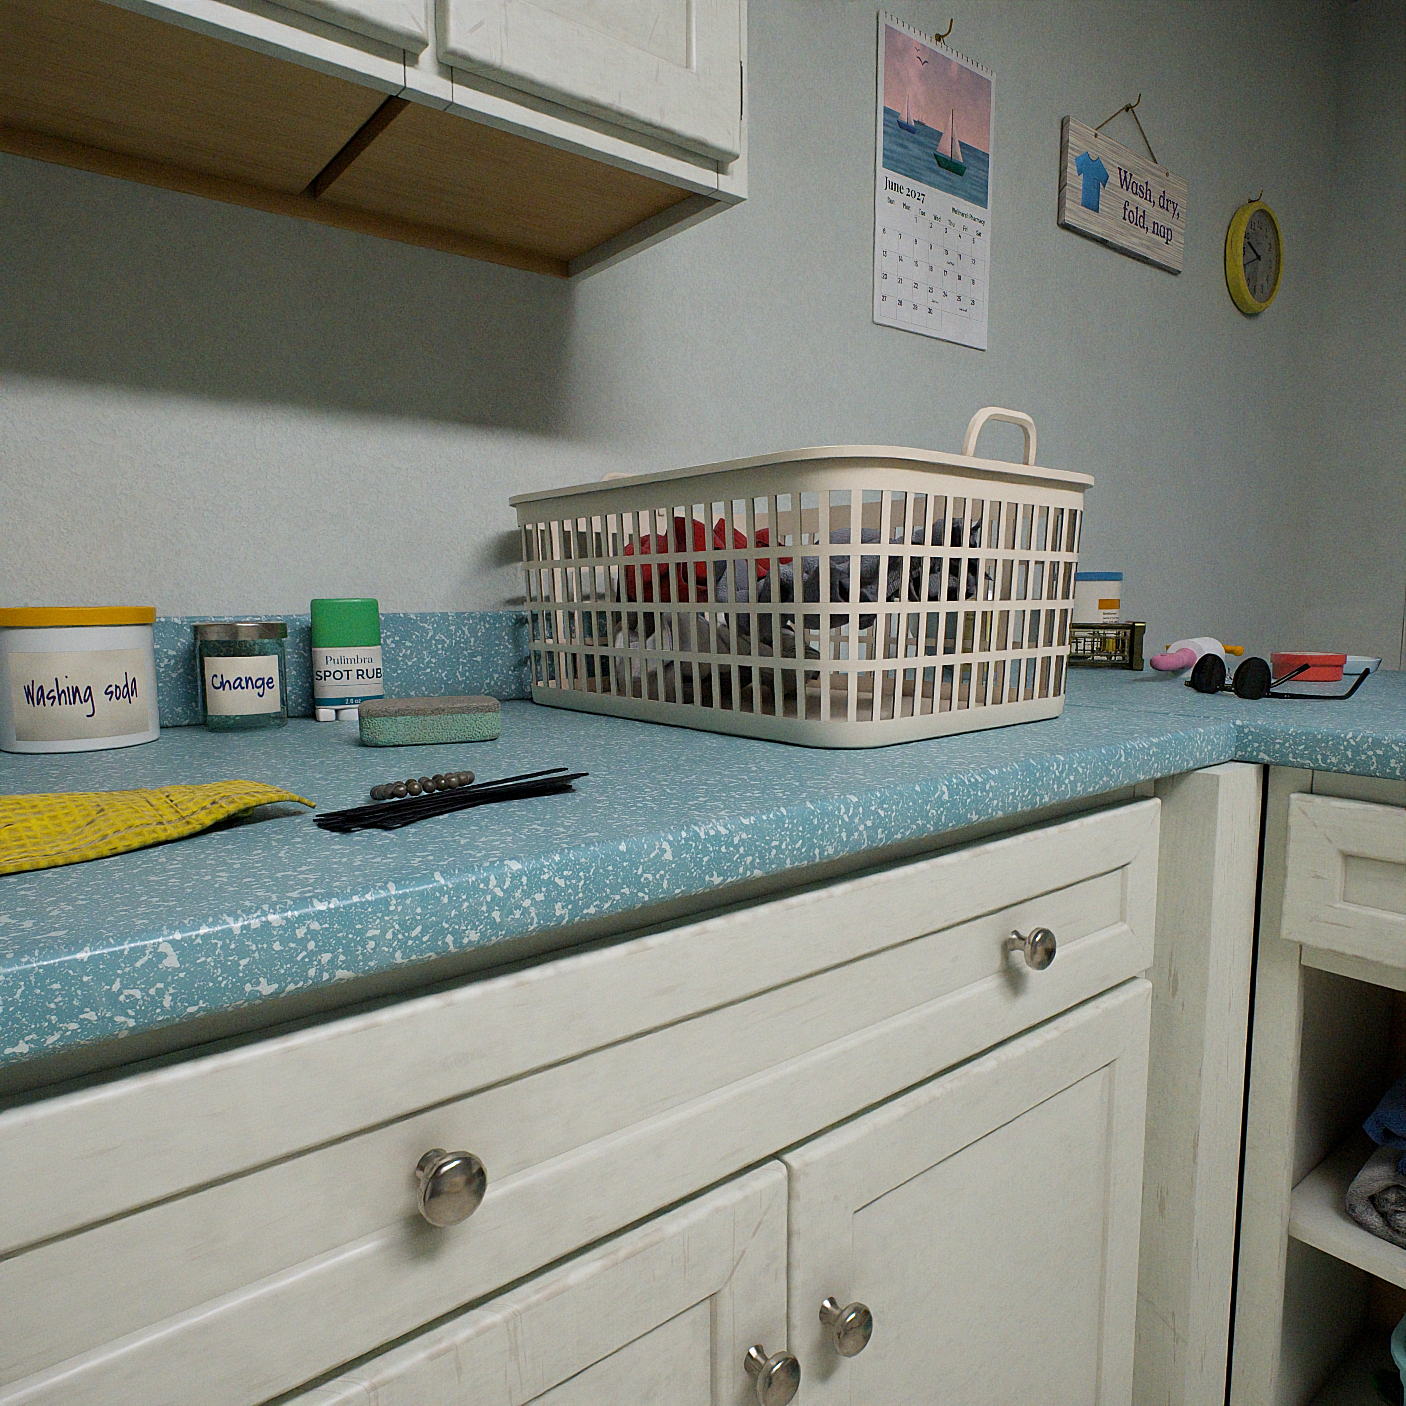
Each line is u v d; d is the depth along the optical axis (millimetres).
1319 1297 1042
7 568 816
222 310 900
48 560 833
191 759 700
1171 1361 899
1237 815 853
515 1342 470
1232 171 2087
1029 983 730
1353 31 2354
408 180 889
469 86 721
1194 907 850
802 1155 595
